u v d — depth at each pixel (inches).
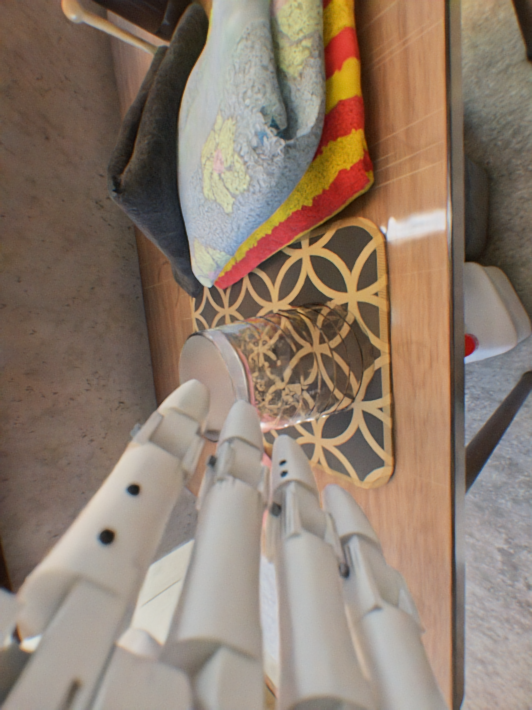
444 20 5.15
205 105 6.75
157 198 8.12
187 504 21.57
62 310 16.20
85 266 16.89
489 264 27.27
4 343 14.67
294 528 2.53
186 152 7.74
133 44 9.00
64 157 16.04
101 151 17.21
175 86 7.70
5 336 14.69
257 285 9.71
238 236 7.46
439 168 5.50
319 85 5.29
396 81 5.85
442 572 6.50
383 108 6.11
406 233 6.11
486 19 25.05
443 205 5.54
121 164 7.93
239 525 2.19
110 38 16.67
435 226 5.69
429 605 6.83
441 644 6.74
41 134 15.36
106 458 17.91
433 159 5.56
